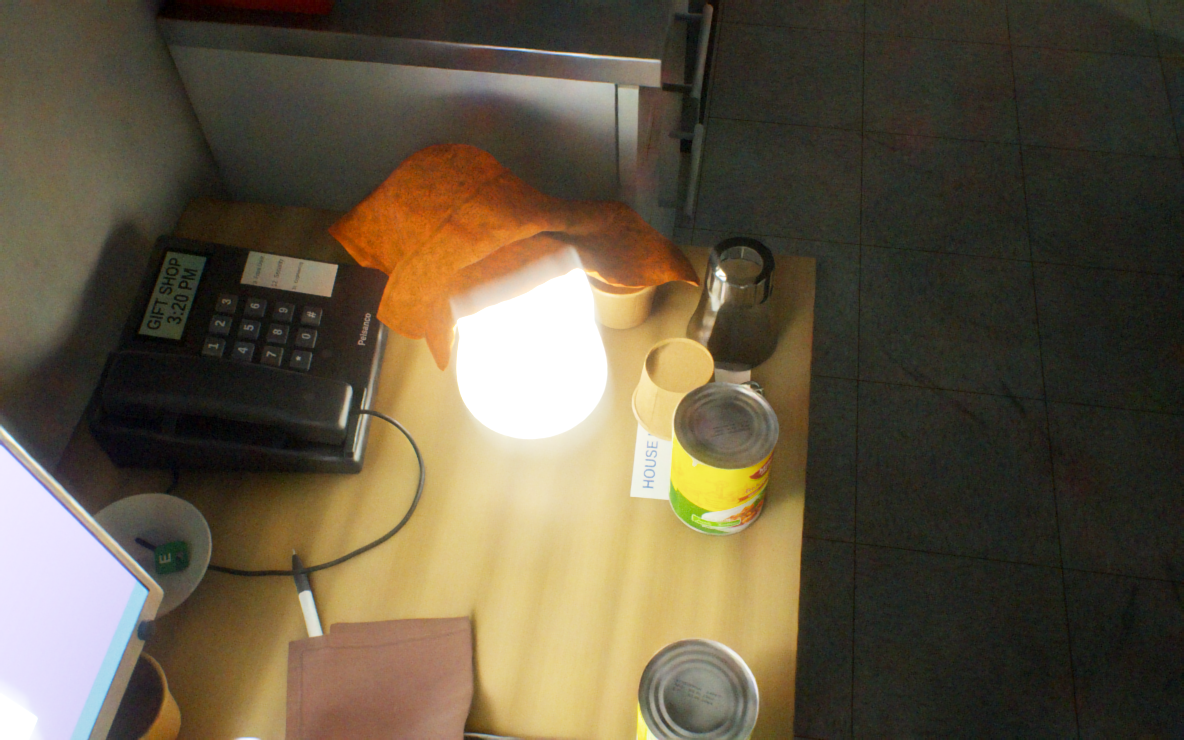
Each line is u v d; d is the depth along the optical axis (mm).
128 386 818
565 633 803
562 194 1072
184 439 841
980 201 2060
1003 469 1730
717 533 843
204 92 1027
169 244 936
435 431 903
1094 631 1577
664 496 866
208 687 782
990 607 1599
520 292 830
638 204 1092
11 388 826
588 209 904
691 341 883
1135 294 1930
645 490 869
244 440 849
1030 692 1527
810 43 2325
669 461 884
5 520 537
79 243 893
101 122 905
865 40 2329
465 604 816
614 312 937
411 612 813
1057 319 1899
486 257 844
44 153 834
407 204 863
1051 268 1965
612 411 913
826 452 1751
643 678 681
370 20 955
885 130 2172
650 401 876
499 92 976
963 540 1660
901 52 2306
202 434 844
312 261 957
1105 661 1551
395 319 863
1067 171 2103
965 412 1792
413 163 887
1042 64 2281
